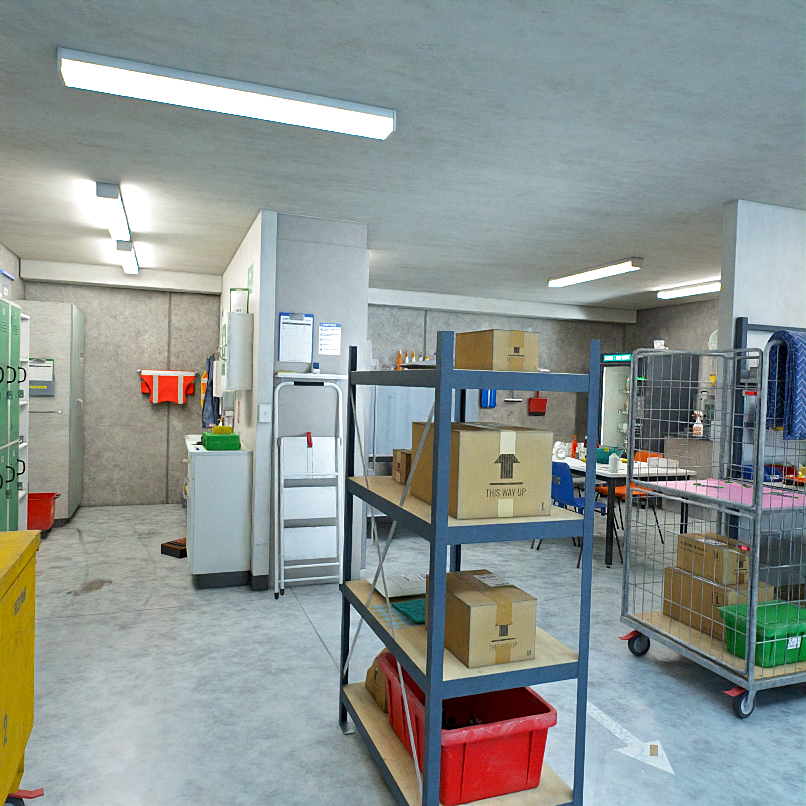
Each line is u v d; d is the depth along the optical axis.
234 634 3.421
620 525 6.455
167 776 2.190
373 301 7.317
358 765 2.285
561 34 1.952
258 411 4.099
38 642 3.246
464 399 2.672
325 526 4.124
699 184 3.324
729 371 3.592
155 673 2.946
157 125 2.754
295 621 3.631
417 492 2.089
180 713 2.602
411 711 2.032
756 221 3.610
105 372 6.602
